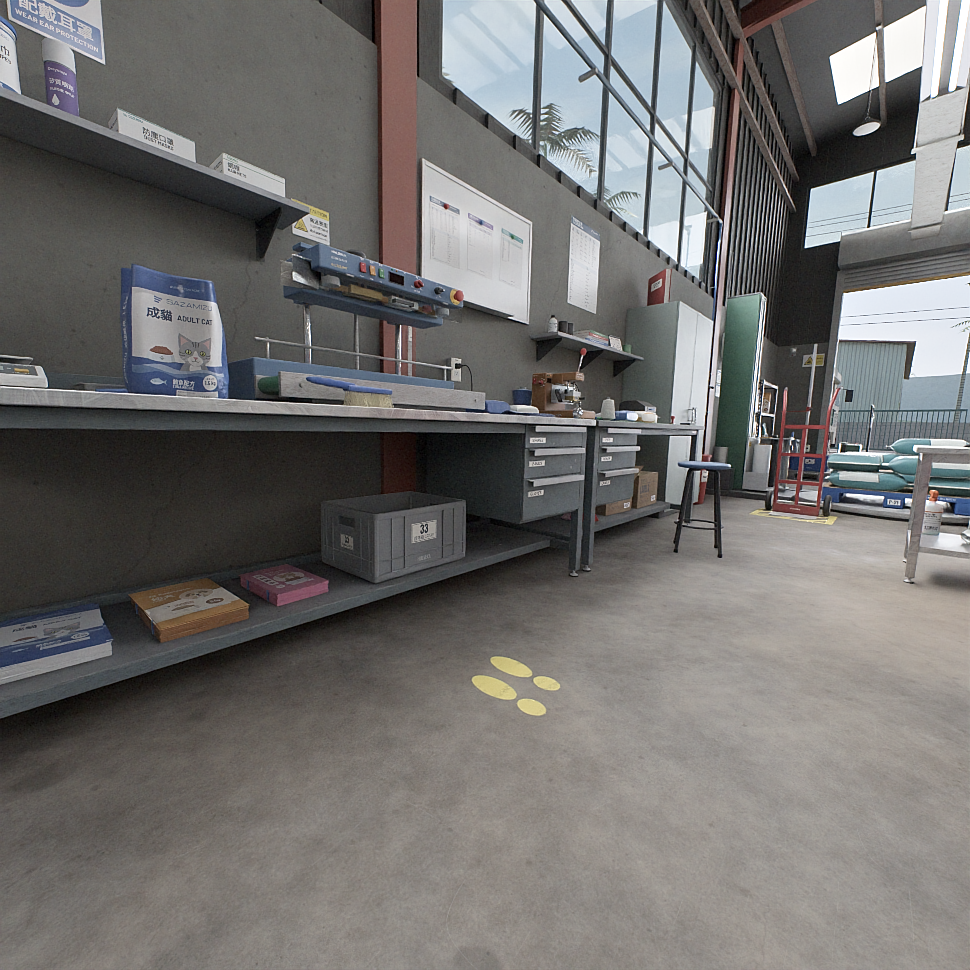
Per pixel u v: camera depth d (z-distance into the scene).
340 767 0.996
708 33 4.609
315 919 0.690
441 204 2.314
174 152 1.359
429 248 2.288
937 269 7.090
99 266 1.390
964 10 2.281
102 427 0.880
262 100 1.675
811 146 7.767
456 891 0.736
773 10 5.048
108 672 1.053
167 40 1.454
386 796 0.921
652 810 0.901
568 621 1.780
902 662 1.513
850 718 1.208
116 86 1.376
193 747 1.048
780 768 1.022
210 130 1.565
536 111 2.906
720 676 1.402
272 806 0.891
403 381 1.810
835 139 7.818
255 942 0.657
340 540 1.778
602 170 3.550
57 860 0.773
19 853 0.784
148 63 1.426
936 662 1.518
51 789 0.921
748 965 0.642
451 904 0.715
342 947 0.653
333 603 1.473
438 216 2.308
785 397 4.305
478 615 1.819
